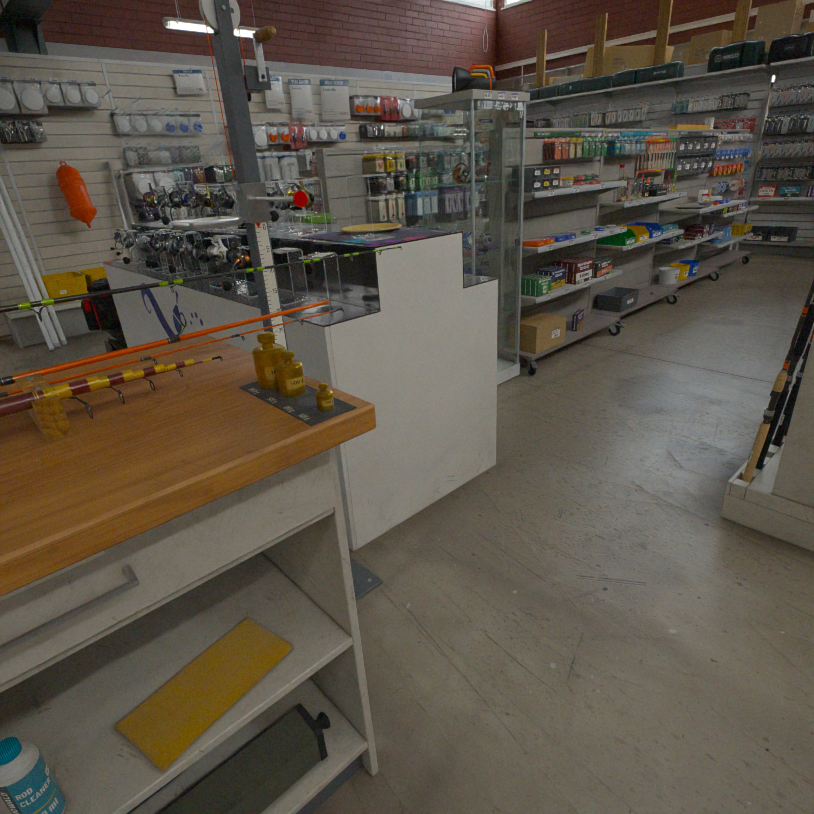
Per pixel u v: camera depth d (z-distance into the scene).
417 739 1.211
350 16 8.032
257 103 5.668
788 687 1.273
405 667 1.388
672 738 1.179
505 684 1.325
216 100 5.383
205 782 0.954
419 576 1.693
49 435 0.696
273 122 5.645
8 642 0.525
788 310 4.157
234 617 1.029
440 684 1.336
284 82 5.817
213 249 2.097
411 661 1.403
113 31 6.115
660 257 4.781
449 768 1.148
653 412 2.664
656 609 1.514
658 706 1.249
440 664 1.390
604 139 3.332
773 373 3.029
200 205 2.549
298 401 0.768
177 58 6.625
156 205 2.913
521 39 9.800
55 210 4.728
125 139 4.936
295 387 0.777
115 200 5.012
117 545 0.609
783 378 1.638
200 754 0.796
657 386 2.957
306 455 0.688
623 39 8.522
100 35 6.044
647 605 1.530
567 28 9.139
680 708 1.241
